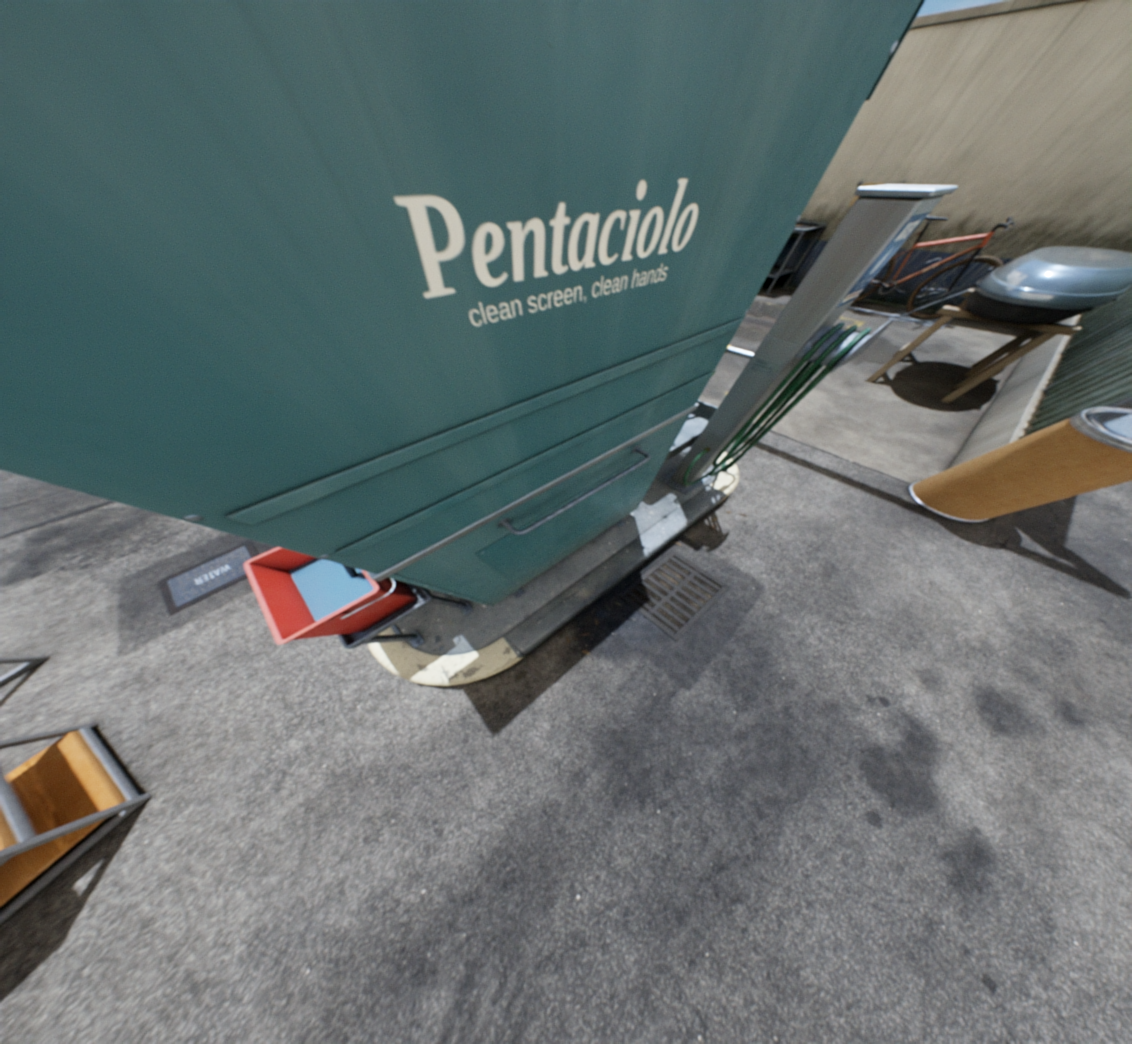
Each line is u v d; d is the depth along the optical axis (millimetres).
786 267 4235
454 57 133
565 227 218
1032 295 1690
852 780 893
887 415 2174
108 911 744
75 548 1453
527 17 137
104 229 114
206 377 163
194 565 1386
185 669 1101
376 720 997
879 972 681
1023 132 2594
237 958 698
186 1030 640
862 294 3930
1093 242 2728
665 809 855
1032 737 957
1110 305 2379
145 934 721
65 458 154
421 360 228
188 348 151
